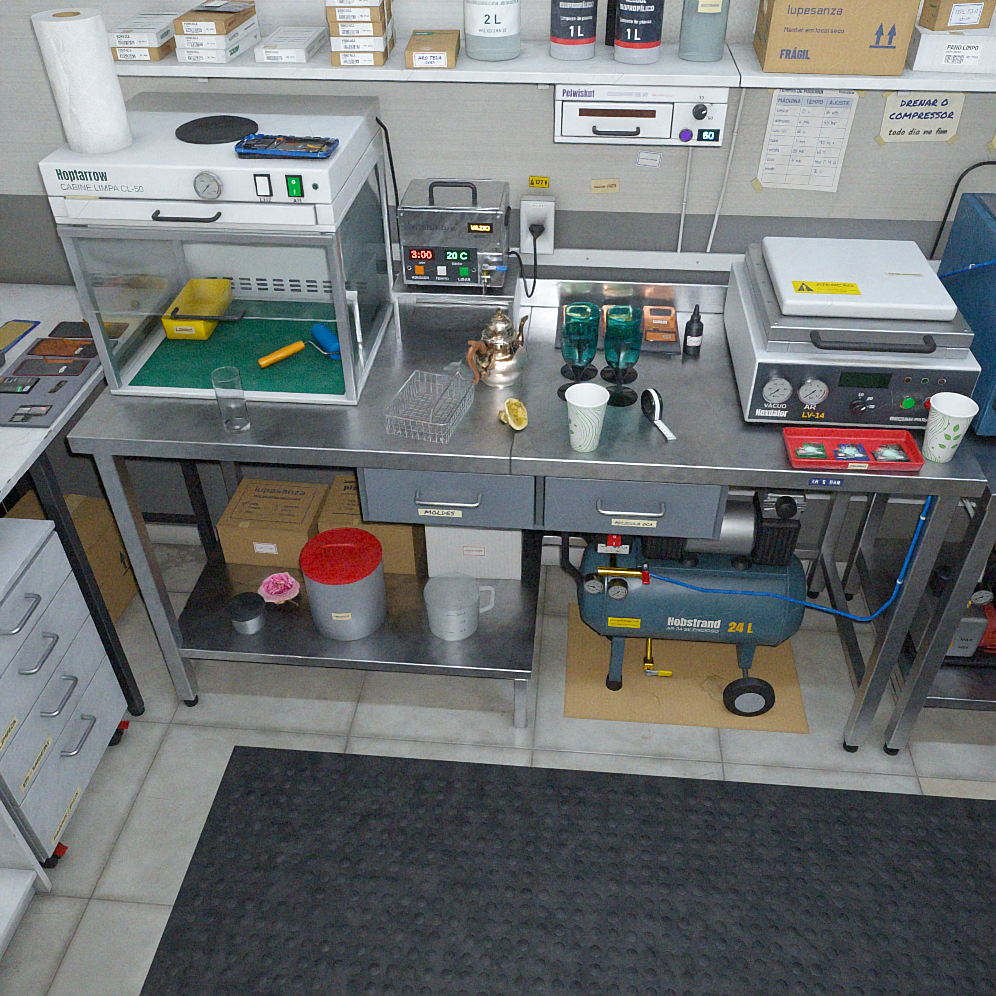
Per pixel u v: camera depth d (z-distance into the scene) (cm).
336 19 163.0
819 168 193.6
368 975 178.6
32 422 177.9
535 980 177.6
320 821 204.8
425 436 174.5
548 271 213.8
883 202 197.1
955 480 163.4
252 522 233.9
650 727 224.8
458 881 193.6
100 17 152.2
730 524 204.5
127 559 255.2
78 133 158.6
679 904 189.4
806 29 157.7
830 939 183.6
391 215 208.6
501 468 170.6
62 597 189.3
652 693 232.9
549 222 200.8
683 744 220.8
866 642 246.2
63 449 260.4
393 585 234.3
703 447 171.2
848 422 173.2
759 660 241.3
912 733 223.0
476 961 180.6
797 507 199.1
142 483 265.8
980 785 211.6
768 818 204.8
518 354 184.8
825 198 197.7
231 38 169.9
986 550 176.5
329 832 202.6
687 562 210.3
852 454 168.2
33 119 202.1
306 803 208.3
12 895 182.7
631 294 212.1
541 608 256.7
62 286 226.5
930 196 195.5
